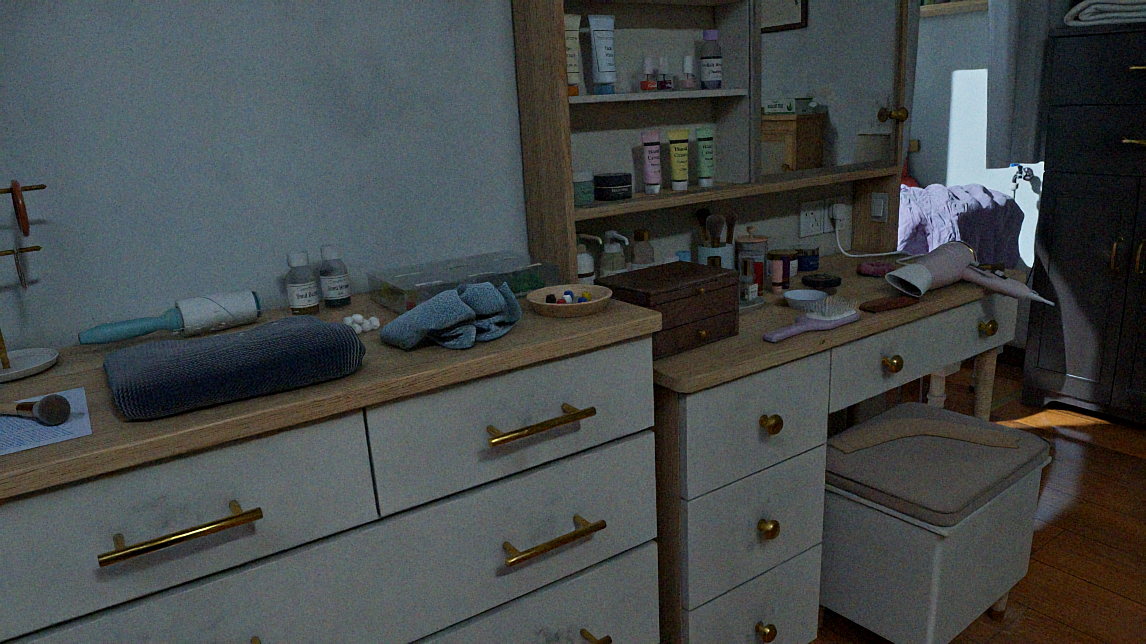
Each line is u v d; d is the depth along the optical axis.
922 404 1.771
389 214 1.300
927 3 3.004
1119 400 2.539
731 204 1.715
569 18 1.345
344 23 1.197
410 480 0.912
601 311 1.091
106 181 1.059
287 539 0.841
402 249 1.325
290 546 0.844
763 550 1.331
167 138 1.091
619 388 1.064
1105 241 2.483
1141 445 2.457
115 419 0.782
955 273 1.531
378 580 0.914
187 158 1.111
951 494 1.368
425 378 0.881
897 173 1.832
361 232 1.279
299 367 0.826
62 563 0.718
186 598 0.791
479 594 1.001
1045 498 2.184
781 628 1.410
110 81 1.037
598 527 1.034
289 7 1.147
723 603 1.299
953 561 1.400
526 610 1.050
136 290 1.107
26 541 0.697
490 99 1.361
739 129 1.593
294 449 0.826
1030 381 2.786
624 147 1.523
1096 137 2.442
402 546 0.923
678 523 1.226
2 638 0.699
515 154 1.410
